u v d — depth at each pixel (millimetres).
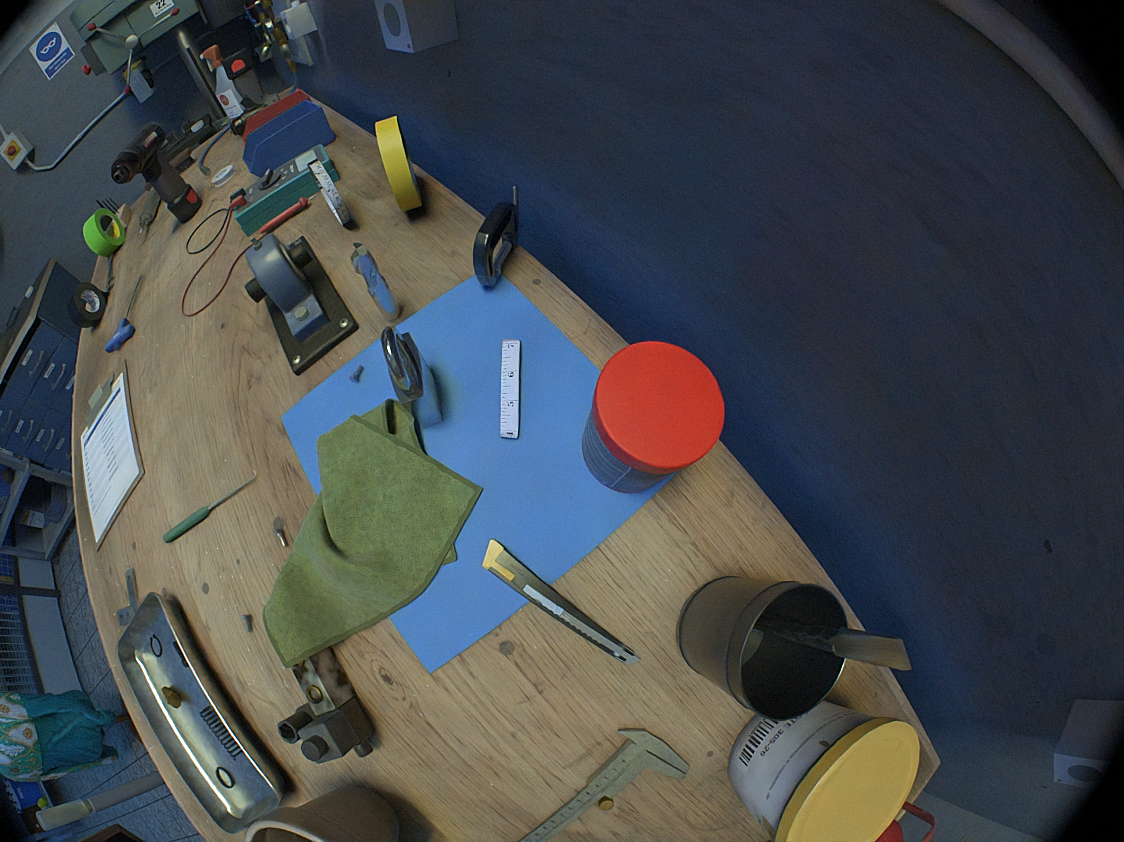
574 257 365
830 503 256
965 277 85
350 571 230
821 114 99
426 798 194
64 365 681
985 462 109
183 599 239
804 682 157
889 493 190
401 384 228
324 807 144
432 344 316
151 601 215
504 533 264
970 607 138
